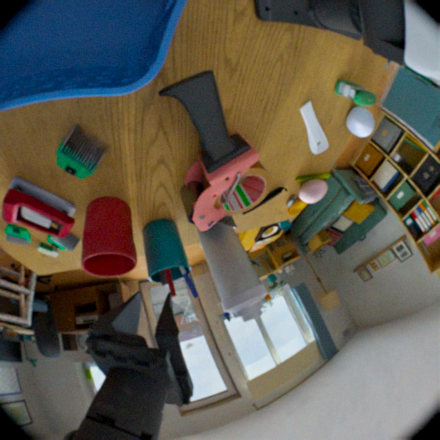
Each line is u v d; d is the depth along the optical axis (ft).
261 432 2.726
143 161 0.666
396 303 4.991
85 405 2.799
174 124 0.591
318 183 1.169
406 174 3.870
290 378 5.287
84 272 5.321
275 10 0.267
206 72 0.382
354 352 5.168
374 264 6.409
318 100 0.684
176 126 0.601
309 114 0.737
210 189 0.682
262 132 0.772
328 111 0.762
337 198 5.851
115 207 0.704
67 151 0.436
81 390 3.270
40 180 0.459
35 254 0.722
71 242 0.783
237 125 0.696
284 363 5.800
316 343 6.296
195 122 0.489
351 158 6.008
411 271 4.392
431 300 3.064
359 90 0.510
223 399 5.028
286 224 3.921
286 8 0.258
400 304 4.747
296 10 0.262
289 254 8.352
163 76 0.423
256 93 0.587
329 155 1.127
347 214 6.612
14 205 0.335
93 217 0.623
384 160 5.033
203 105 0.445
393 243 5.370
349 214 6.495
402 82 2.225
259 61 0.467
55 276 4.692
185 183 0.838
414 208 3.664
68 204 0.612
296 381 5.362
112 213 0.672
